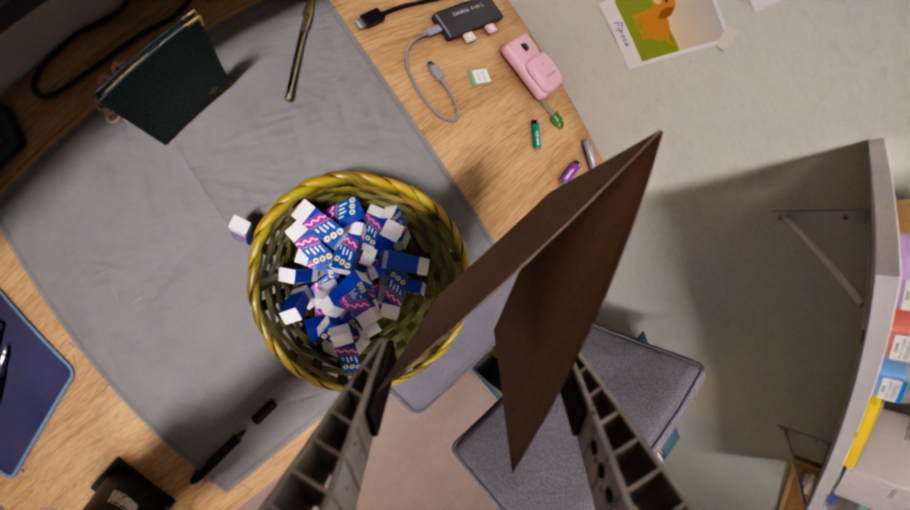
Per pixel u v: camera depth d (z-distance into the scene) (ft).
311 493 0.190
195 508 0.905
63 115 0.676
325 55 1.110
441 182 1.339
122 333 0.823
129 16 0.746
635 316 2.470
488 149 1.429
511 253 0.373
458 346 2.418
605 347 1.940
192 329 0.949
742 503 2.668
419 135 1.290
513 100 1.478
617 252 0.266
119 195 0.812
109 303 0.801
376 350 0.335
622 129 1.538
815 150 0.805
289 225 0.933
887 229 0.421
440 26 1.272
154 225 0.880
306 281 1.031
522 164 1.509
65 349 0.708
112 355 0.800
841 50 0.555
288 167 1.086
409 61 1.258
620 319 2.677
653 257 1.927
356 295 0.952
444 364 2.377
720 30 0.851
